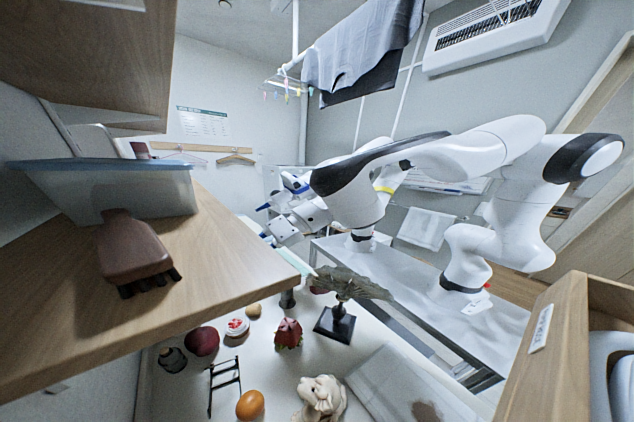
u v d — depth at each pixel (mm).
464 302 616
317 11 1119
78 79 255
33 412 176
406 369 412
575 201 1987
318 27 1255
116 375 305
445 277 642
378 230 1892
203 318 124
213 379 387
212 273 157
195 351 401
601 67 739
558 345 131
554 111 860
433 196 1383
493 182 1098
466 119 1109
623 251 1479
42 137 347
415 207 1441
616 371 141
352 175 270
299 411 322
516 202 432
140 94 311
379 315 1153
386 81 754
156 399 352
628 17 677
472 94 1057
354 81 816
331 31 837
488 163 303
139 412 310
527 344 171
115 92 306
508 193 441
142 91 295
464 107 1100
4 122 271
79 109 414
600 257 1574
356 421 333
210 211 327
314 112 2114
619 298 198
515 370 153
